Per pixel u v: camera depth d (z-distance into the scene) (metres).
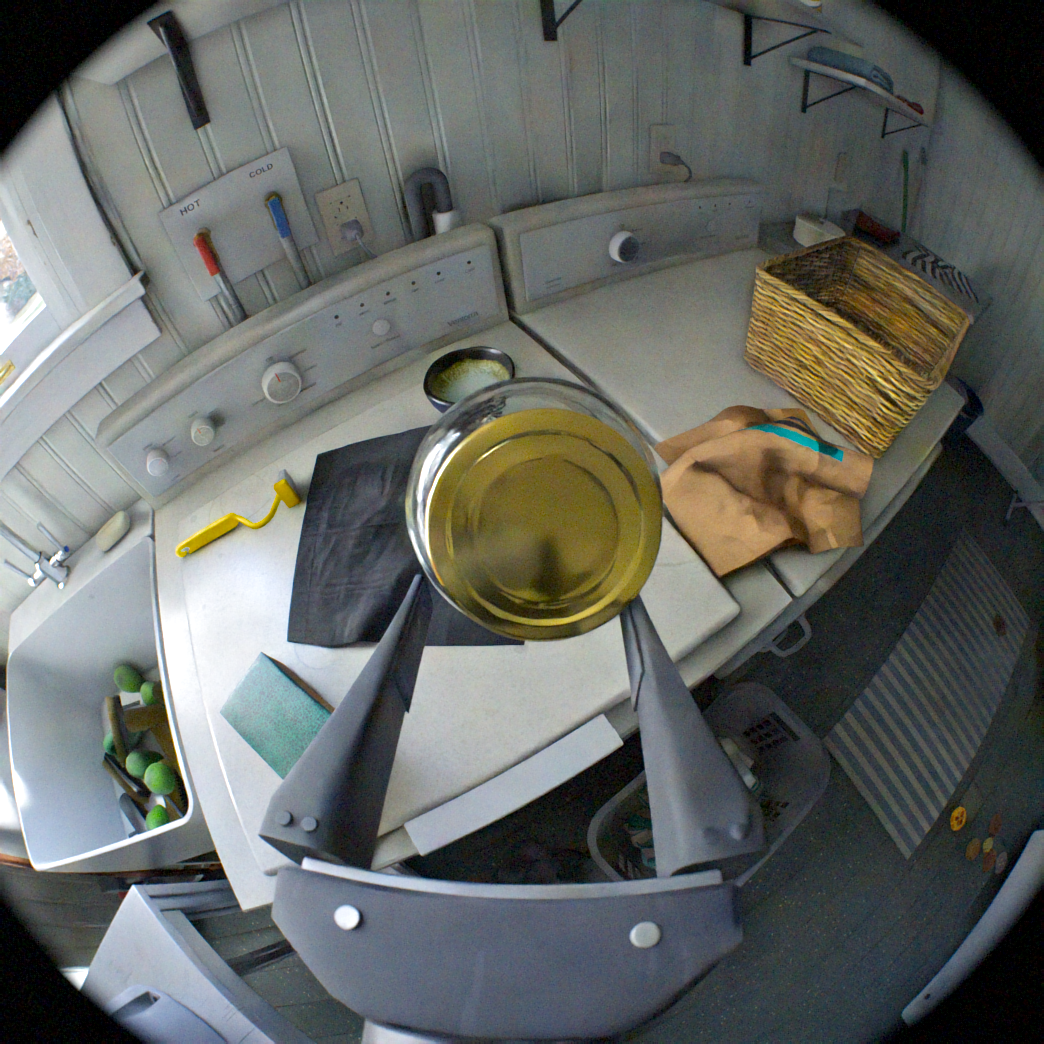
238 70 0.279
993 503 1.399
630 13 0.399
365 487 0.527
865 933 0.681
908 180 1.059
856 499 0.448
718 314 0.704
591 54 0.466
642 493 0.142
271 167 0.422
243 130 0.359
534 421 0.137
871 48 0.459
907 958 0.545
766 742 1.031
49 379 0.399
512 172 0.619
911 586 1.286
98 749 0.659
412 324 0.637
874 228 0.948
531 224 0.610
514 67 0.454
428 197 0.592
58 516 0.555
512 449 0.139
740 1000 0.668
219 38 0.218
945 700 1.030
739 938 0.056
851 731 1.070
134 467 0.516
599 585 0.149
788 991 0.641
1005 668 1.004
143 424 0.485
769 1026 0.572
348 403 0.655
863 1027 0.419
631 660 0.144
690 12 0.404
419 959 0.057
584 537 0.145
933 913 0.613
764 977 0.699
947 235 1.163
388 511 0.503
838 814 0.947
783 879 0.878
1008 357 1.176
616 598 0.149
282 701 0.353
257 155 0.401
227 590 0.473
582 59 0.471
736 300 0.729
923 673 1.104
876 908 0.723
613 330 0.689
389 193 0.556
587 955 0.057
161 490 0.574
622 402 0.599
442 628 0.424
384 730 0.123
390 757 0.125
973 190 0.846
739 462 0.464
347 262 0.612
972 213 0.940
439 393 0.584
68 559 0.611
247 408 0.581
